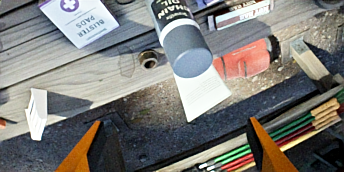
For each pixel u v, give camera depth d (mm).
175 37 358
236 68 1716
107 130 1736
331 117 1504
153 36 520
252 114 2334
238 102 2161
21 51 441
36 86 488
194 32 365
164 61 561
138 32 504
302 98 1804
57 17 415
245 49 1685
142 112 1845
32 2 413
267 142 145
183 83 429
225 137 1716
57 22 419
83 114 1685
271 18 601
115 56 514
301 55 1913
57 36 452
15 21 411
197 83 419
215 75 421
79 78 512
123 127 1857
